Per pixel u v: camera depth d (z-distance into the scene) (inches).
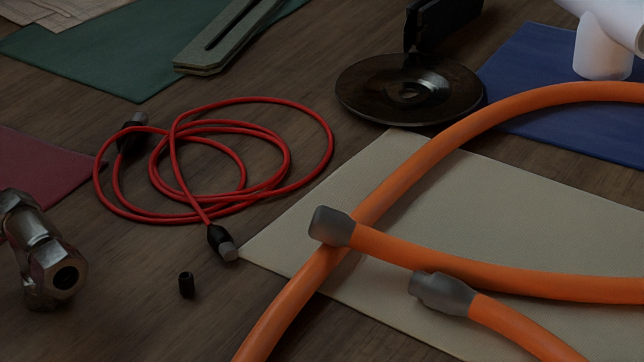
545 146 25.05
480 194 23.36
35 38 30.60
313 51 29.54
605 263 21.19
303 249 21.81
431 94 27.08
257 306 20.38
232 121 26.06
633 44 25.71
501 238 21.98
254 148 25.27
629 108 26.42
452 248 21.74
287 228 22.42
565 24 30.68
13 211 20.17
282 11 31.70
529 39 29.77
